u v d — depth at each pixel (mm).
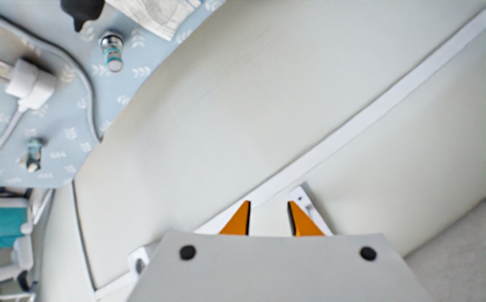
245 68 341
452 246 143
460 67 195
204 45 401
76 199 550
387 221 209
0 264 660
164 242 65
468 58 190
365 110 234
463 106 189
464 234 143
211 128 347
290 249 62
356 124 236
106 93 227
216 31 395
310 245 64
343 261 56
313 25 300
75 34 152
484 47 181
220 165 325
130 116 472
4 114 156
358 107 249
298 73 296
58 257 578
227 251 62
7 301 593
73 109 213
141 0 163
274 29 331
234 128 327
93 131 251
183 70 413
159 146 399
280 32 325
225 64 363
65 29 142
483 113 176
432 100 208
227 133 331
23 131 186
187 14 202
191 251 59
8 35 112
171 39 220
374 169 228
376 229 213
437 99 205
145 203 389
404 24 236
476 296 83
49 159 244
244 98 330
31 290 206
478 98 180
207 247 64
